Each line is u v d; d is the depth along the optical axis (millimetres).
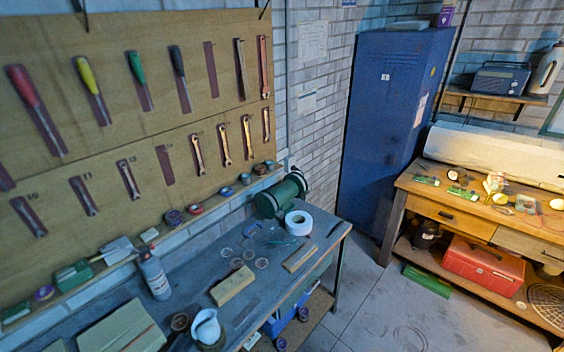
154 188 1057
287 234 1431
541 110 1631
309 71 1556
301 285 1243
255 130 1369
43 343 938
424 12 1834
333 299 1826
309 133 1794
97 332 964
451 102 1945
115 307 1107
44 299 844
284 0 1231
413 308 1919
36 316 914
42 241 832
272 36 1254
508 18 1566
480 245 1865
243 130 1305
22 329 896
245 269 1199
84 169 848
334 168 2288
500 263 1727
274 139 1510
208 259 1311
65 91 744
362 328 1817
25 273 829
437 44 1549
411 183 1749
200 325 956
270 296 1120
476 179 1748
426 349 1685
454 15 1730
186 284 1193
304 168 1909
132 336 945
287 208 1546
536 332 1736
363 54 1782
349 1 1602
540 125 1662
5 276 793
